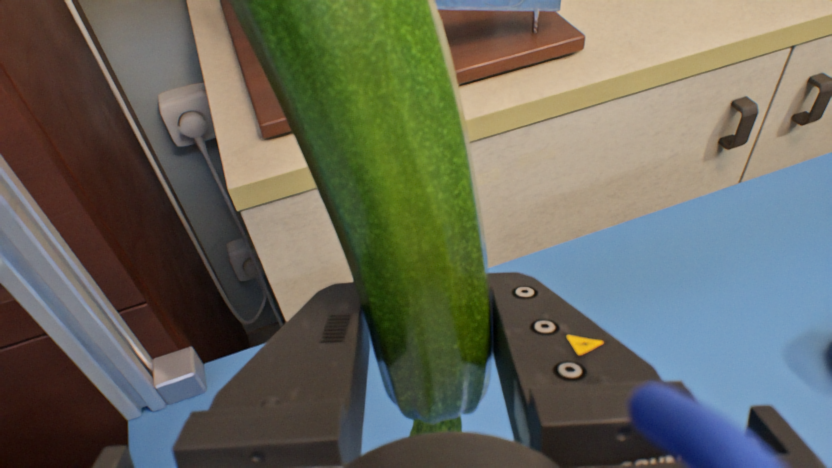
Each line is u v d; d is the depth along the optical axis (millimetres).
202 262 1052
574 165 630
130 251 643
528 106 551
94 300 383
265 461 125
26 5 566
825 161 570
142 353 433
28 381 668
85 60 713
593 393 131
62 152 534
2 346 623
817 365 428
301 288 614
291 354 165
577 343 161
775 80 648
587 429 124
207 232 1094
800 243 505
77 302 356
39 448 749
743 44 591
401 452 106
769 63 627
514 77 577
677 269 498
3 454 734
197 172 1004
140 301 645
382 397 441
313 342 169
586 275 502
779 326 452
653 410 51
